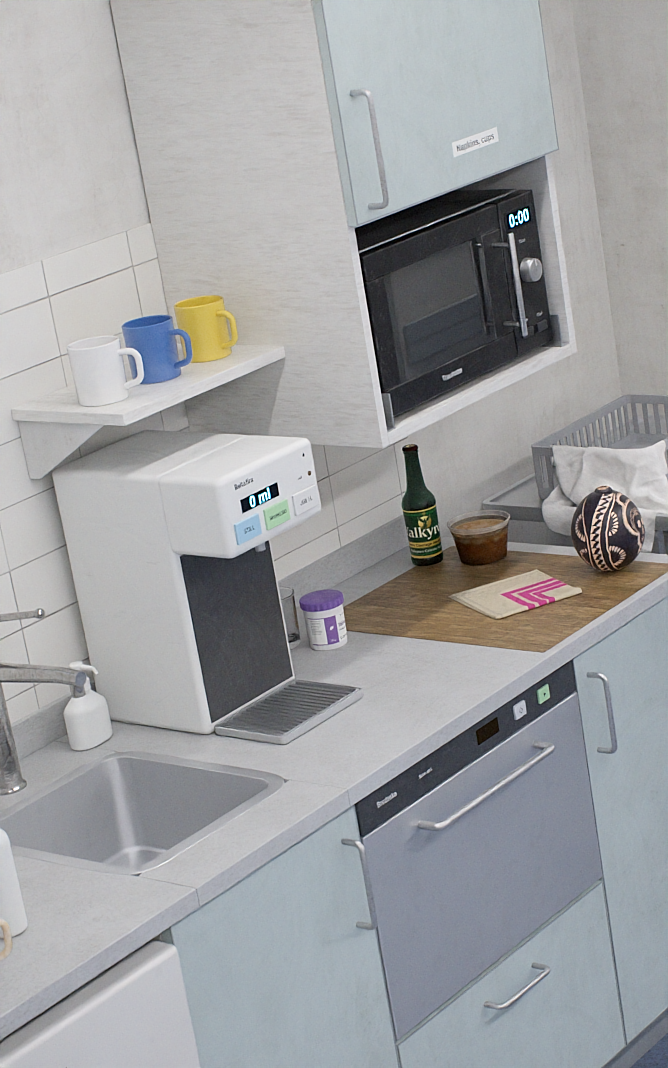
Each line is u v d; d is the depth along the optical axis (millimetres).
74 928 3248
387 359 3910
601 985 4195
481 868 3881
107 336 3776
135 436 3974
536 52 4120
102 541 3835
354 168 3758
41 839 3710
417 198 3889
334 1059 3620
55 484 3858
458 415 4761
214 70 3841
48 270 3862
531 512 4616
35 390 3858
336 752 3698
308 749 3727
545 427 5002
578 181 5035
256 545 3718
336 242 3808
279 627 3954
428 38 3882
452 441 4752
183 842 3460
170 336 3823
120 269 3989
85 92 3906
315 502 3811
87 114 3913
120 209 3987
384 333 3899
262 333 3968
